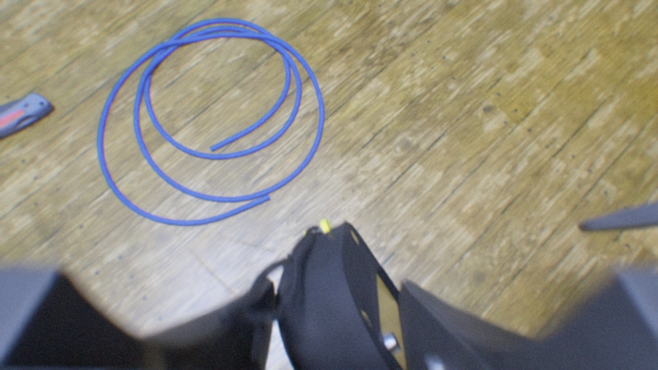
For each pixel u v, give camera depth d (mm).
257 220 442
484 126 477
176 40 488
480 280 429
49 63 488
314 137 469
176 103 477
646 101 490
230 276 425
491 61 500
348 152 465
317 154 463
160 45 486
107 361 50
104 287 420
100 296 417
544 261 436
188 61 492
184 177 453
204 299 419
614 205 454
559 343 52
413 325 129
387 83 489
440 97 486
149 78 480
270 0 518
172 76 486
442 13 518
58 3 511
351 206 448
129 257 428
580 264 435
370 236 439
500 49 505
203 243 434
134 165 456
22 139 461
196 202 446
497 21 516
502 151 469
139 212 436
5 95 476
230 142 463
